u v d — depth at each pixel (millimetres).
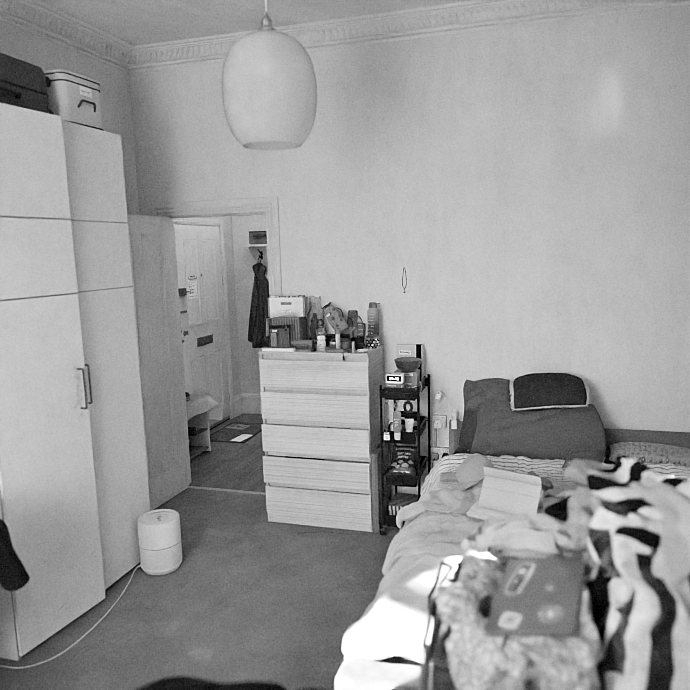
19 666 2764
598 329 3789
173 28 3864
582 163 3675
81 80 3197
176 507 4430
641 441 3753
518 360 3949
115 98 4262
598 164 3652
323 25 3848
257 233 6399
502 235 3861
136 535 3572
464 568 1771
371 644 2179
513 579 1713
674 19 3440
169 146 4391
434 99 3850
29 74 2902
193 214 4419
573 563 1699
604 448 3498
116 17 3662
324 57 3998
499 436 3646
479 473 3101
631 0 3460
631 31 3505
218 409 5634
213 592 3313
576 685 1403
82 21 3710
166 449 4520
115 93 4261
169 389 4529
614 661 1494
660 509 1543
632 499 1611
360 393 3862
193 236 5938
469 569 1756
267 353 3957
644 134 3563
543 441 3543
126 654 2823
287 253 4269
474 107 3793
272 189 4229
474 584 1660
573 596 1572
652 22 3470
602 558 1562
